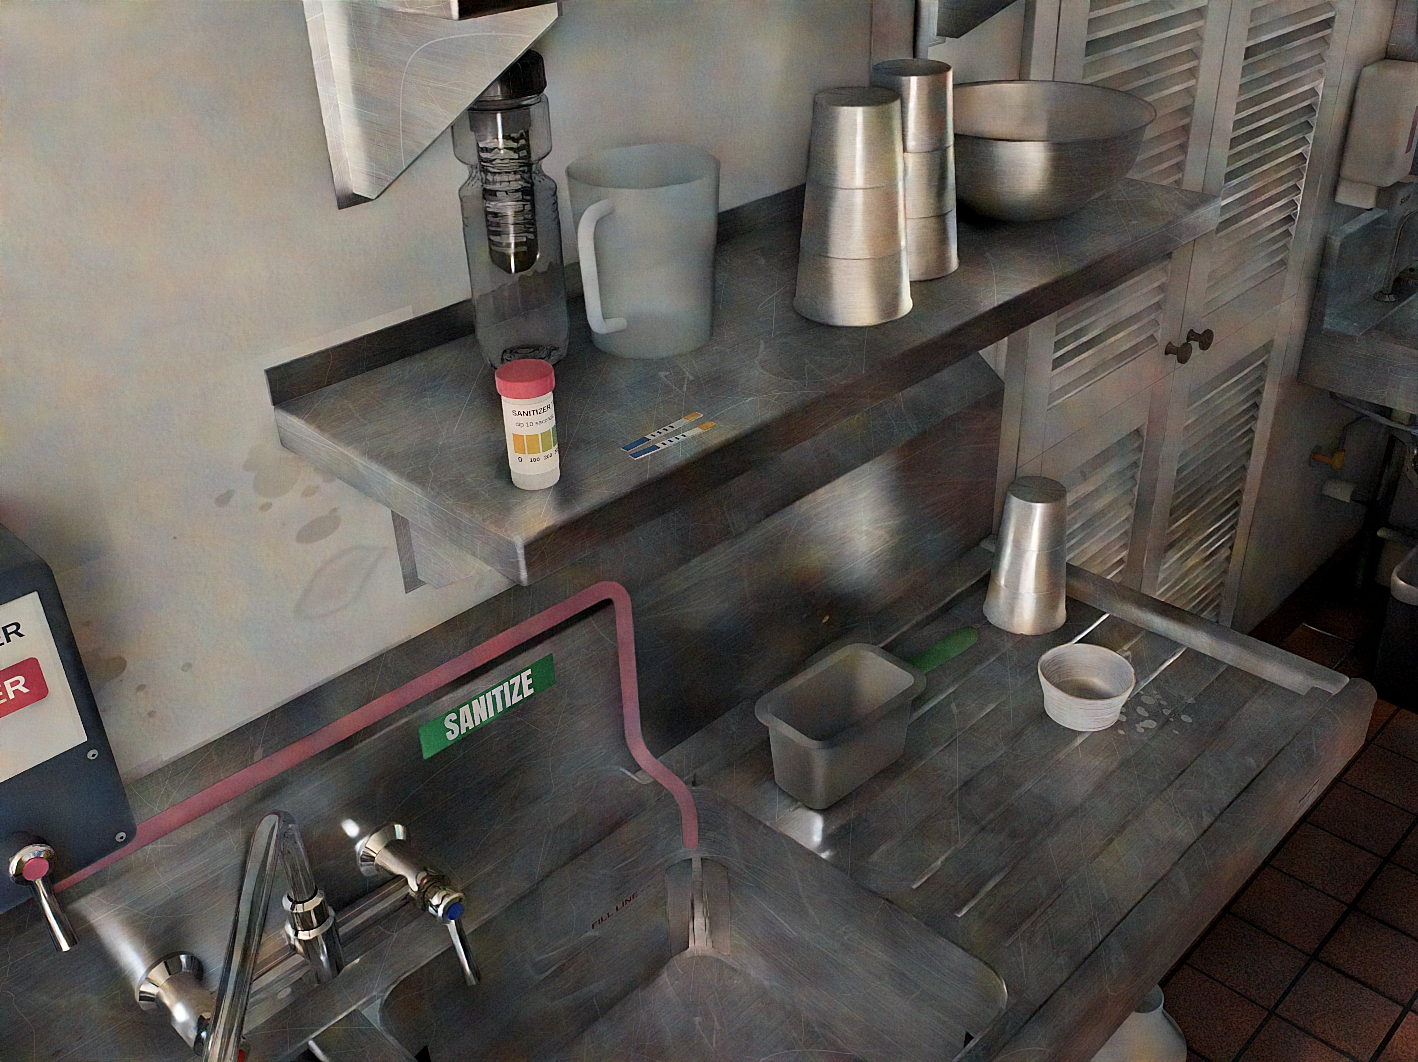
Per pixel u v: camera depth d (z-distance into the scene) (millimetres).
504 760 1265
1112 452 2104
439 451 945
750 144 1297
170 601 1017
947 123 1156
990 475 1750
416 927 1243
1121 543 2235
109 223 888
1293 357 2506
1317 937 2365
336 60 952
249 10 907
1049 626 1641
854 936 1312
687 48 1198
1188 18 1809
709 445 941
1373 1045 2170
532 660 1246
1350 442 2990
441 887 1134
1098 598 1678
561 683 1286
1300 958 2326
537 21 785
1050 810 1377
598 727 1349
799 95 1323
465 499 885
